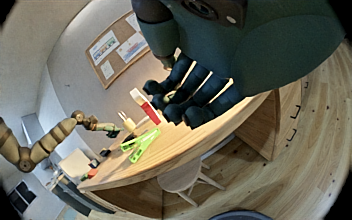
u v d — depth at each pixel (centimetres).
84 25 37.5
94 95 55.0
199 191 48.0
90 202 37.0
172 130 20.1
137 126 48.0
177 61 7.8
